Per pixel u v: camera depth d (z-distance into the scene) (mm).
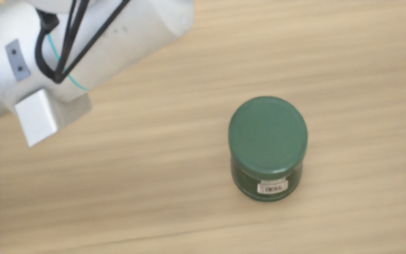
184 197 1217
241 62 1323
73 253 1178
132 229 1194
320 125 1272
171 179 1230
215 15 1364
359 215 1205
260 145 1199
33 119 1064
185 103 1289
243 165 1185
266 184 1195
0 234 1190
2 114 1118
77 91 1078
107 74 1066
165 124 1272
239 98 1293
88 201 1214
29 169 1237
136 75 1312
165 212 1206
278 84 1305
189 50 1333
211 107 1286
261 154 1193
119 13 1014
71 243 1184
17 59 1059
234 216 1204
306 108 1286
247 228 1196
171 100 1291
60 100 1083
